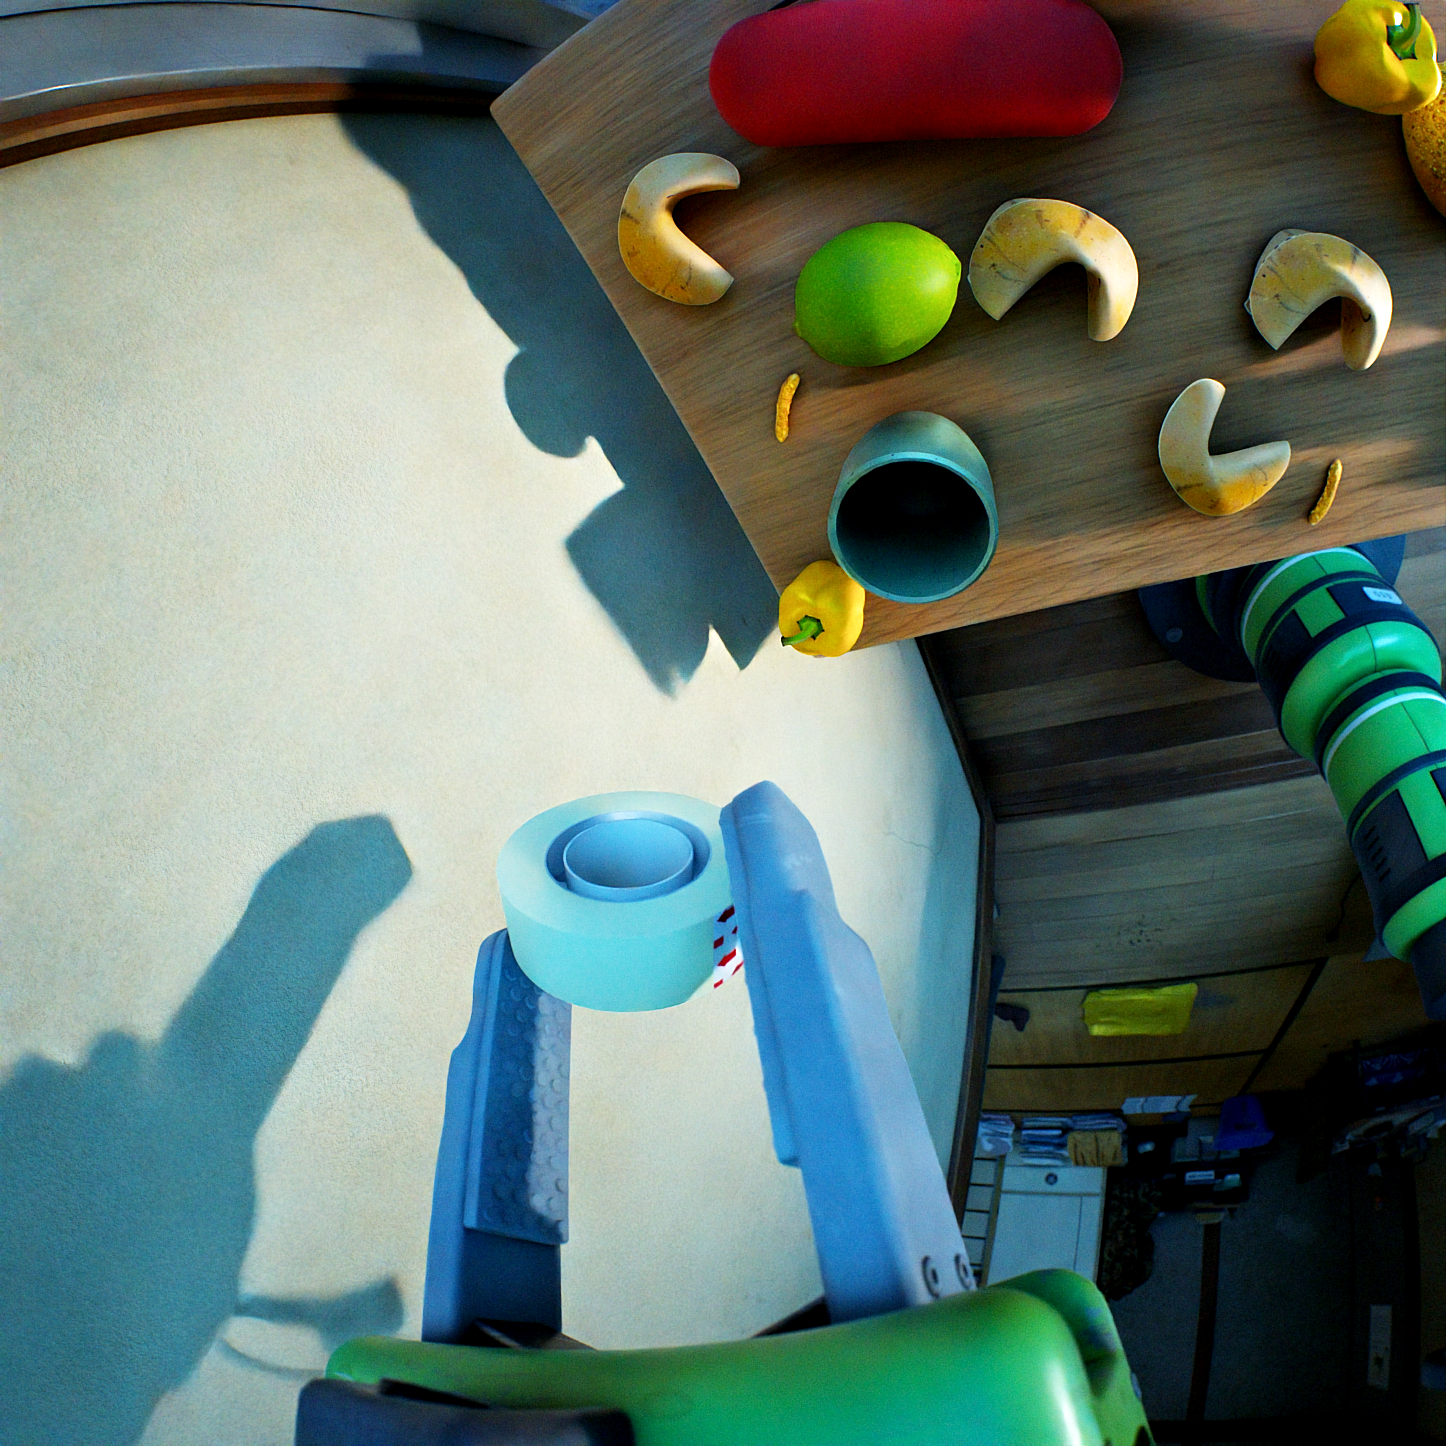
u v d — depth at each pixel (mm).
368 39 185
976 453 239
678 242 233
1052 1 116
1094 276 199
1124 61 138
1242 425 223
